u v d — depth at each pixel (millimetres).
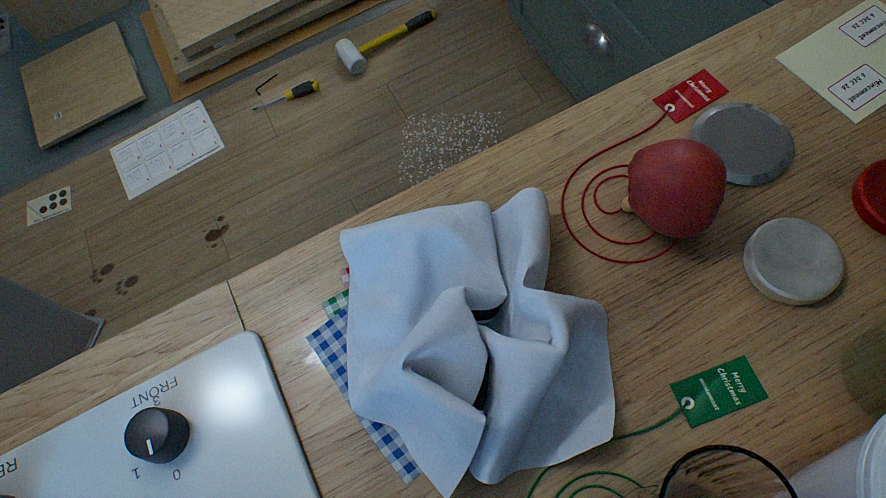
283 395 429
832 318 406
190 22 1761
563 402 402
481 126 1624
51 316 1348
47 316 1337
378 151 1629
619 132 490
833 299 411
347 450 407
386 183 1581
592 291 435
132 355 456
